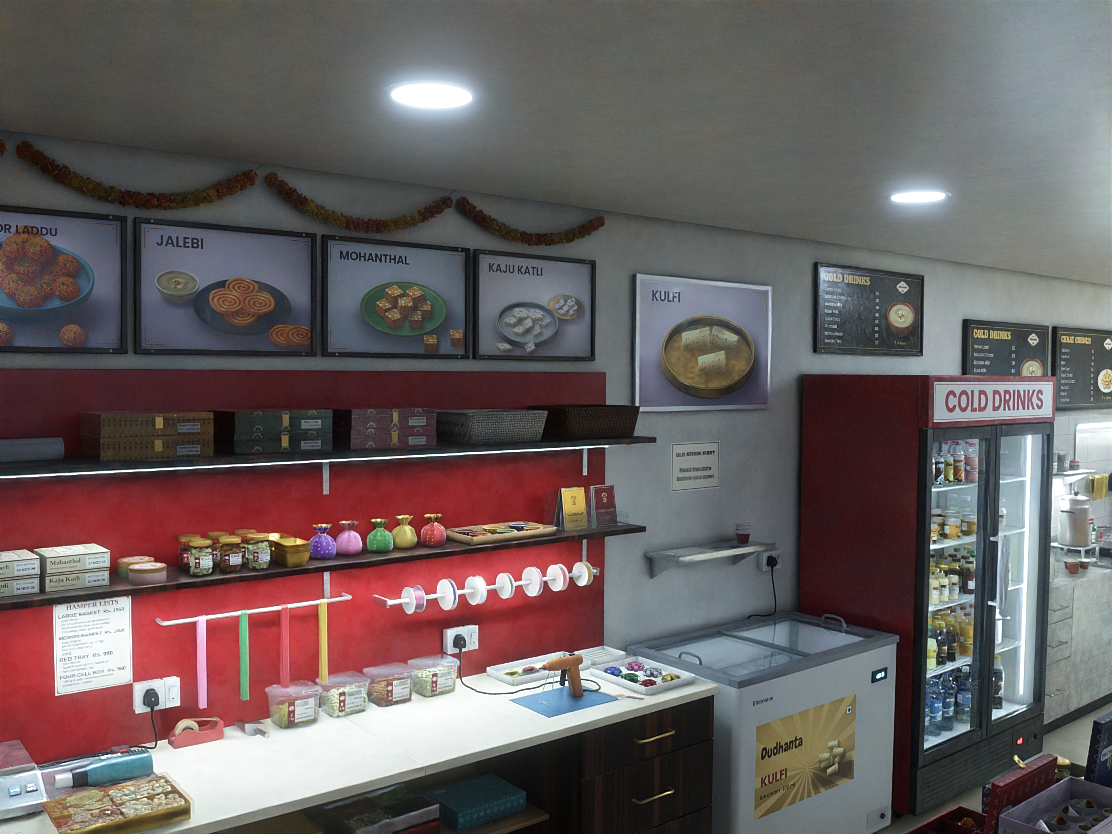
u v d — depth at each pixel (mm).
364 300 3315
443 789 3337
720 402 4392
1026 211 3865
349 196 3281
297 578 3194
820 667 3914
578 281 3880
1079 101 2302
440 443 3338
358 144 2835
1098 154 2848
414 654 3473
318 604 3187
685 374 4251
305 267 3181
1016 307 6053
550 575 3762
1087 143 2717
